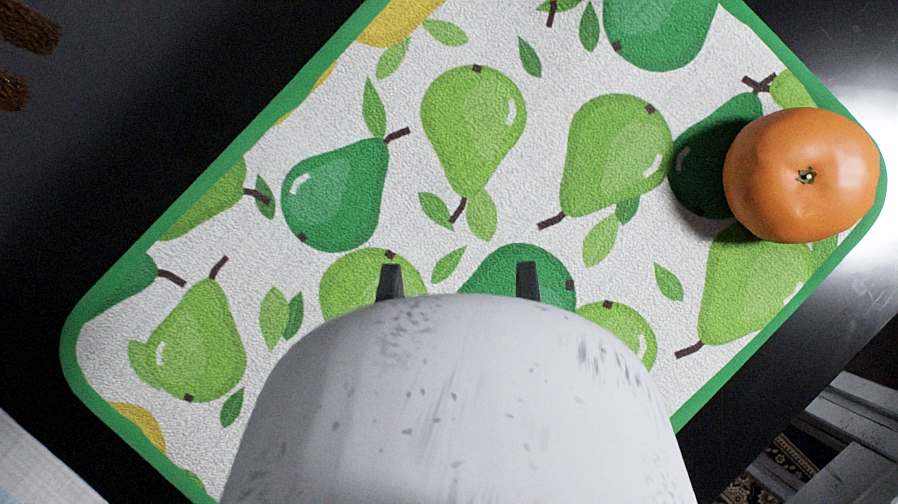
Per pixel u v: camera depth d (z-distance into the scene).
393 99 0.325
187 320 0.328
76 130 0.329
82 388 0.331
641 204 0.328
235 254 0.327
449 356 0.089
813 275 0.334
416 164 0.327
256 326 0.329
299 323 0.329
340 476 0.075
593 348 0.097
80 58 0.327
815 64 0.333
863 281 0.338
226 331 0.329
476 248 0.330
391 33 0.324
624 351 0.102
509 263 0.330
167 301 0.328
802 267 0.332
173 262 0.327
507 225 0.329
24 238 0.331
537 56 0.325
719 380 0.336
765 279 0.331
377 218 0.327
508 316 0.098
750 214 0.298
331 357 0.095
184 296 0.327
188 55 0.328
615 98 0.326
